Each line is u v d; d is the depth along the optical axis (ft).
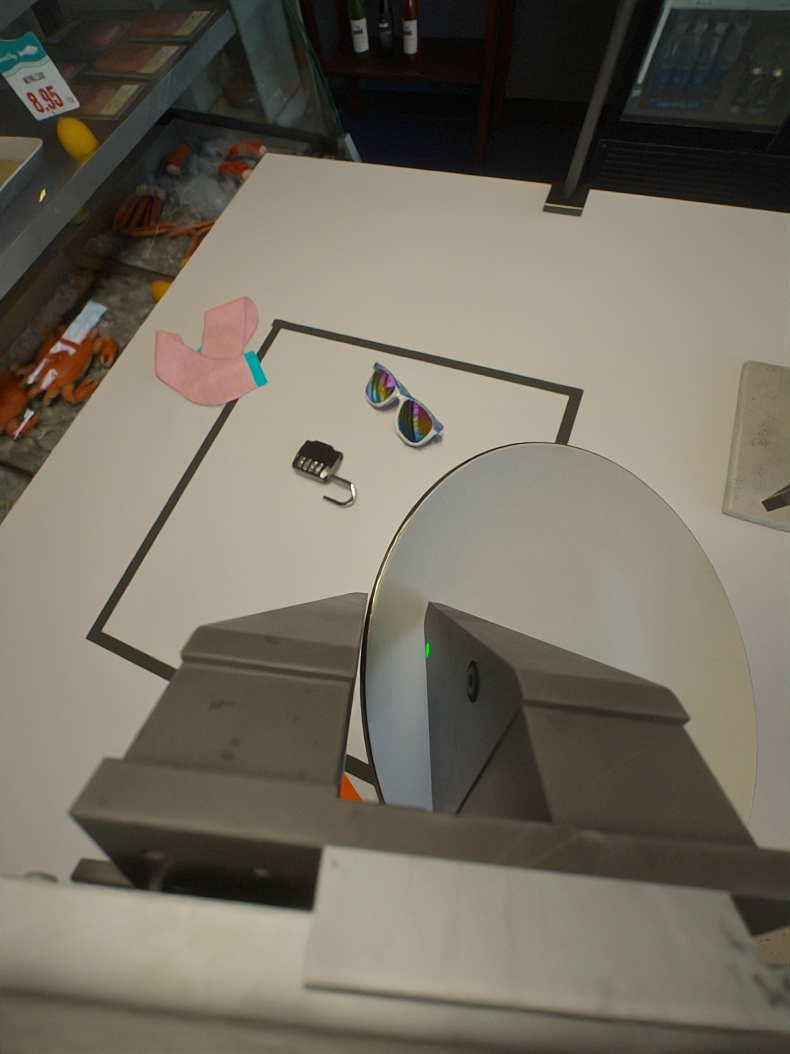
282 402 1.672
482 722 0.216
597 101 1.495
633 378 1.505
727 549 1.253
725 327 1.533
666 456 1.383
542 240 1.809
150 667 1.351
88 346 2.853
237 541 1.475
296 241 2.016
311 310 1.835
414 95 6.704
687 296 1.604
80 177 2.336
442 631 0.362
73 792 1.245
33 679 1.389
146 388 1.796
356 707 1.229
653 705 0.173
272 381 1.718
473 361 1.623
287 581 1.398
